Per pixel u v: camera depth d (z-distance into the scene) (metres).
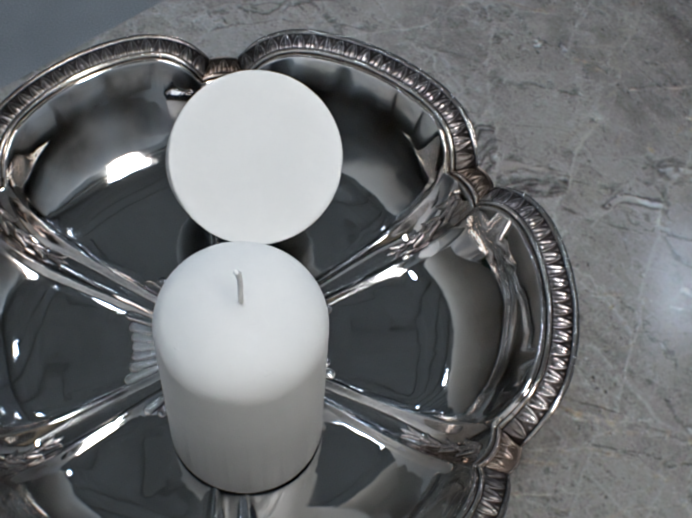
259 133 0.619
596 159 0.785
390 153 0.766
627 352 0.735
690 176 0.782
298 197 0.622
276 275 0.604
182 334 0.595
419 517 0.678
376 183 0.769
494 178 0.779
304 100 0.621
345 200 0.769
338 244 0.758
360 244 0.758
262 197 0.621
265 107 0.619
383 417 0.717
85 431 0.711
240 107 0.618
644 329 0.741
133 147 0.773
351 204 0.768
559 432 0.716
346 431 0.713
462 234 0.744
